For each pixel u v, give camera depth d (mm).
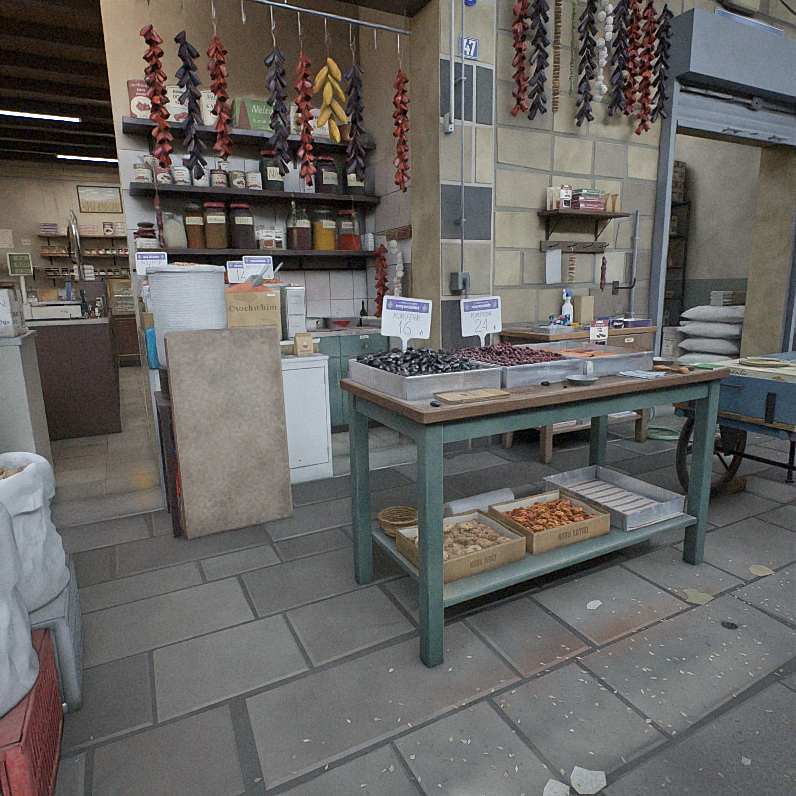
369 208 4202
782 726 1351
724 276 6384
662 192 3985
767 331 5180
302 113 2986
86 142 7734
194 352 2345
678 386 1899
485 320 2014
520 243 3541
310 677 1555
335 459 3506
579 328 3536
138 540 2439
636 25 3504
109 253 9361
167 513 2717
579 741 1320
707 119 4052
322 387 3069
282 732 1365
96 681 1557
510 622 1788
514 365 1716
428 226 3359
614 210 3670
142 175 3316
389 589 2002
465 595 1598
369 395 1696
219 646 1699
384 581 2059
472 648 1664
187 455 2379
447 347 3411
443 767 1257
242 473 2499
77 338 4040
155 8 3431
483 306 2000
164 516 2682
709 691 1471
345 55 4021
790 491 2830
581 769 1241
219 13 3599
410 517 2045
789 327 5051
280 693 1496
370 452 3638
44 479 1448
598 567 2125
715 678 1518
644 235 4052
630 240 3993
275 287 3410
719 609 1834
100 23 4512
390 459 3484
